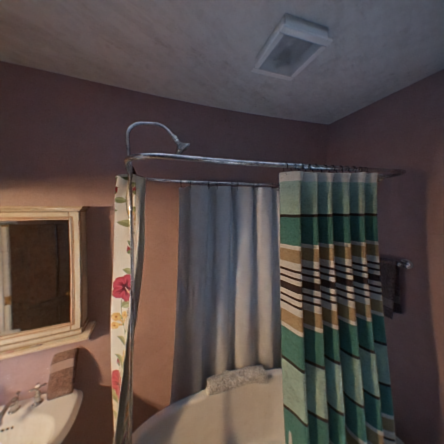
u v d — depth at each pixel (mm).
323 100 1521
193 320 1468
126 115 1364
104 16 878
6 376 1239
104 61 1125
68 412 1160
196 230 1452
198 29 923
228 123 1611
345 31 958
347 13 875
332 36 980
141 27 920
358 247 995
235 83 1285
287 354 898
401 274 1445
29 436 1150
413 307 1397
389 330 1534
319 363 869
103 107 1320
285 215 904
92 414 1400
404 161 1414
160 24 903
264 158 1742
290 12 859
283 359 915
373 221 1023
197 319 1472
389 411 1026
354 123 1725
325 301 926
